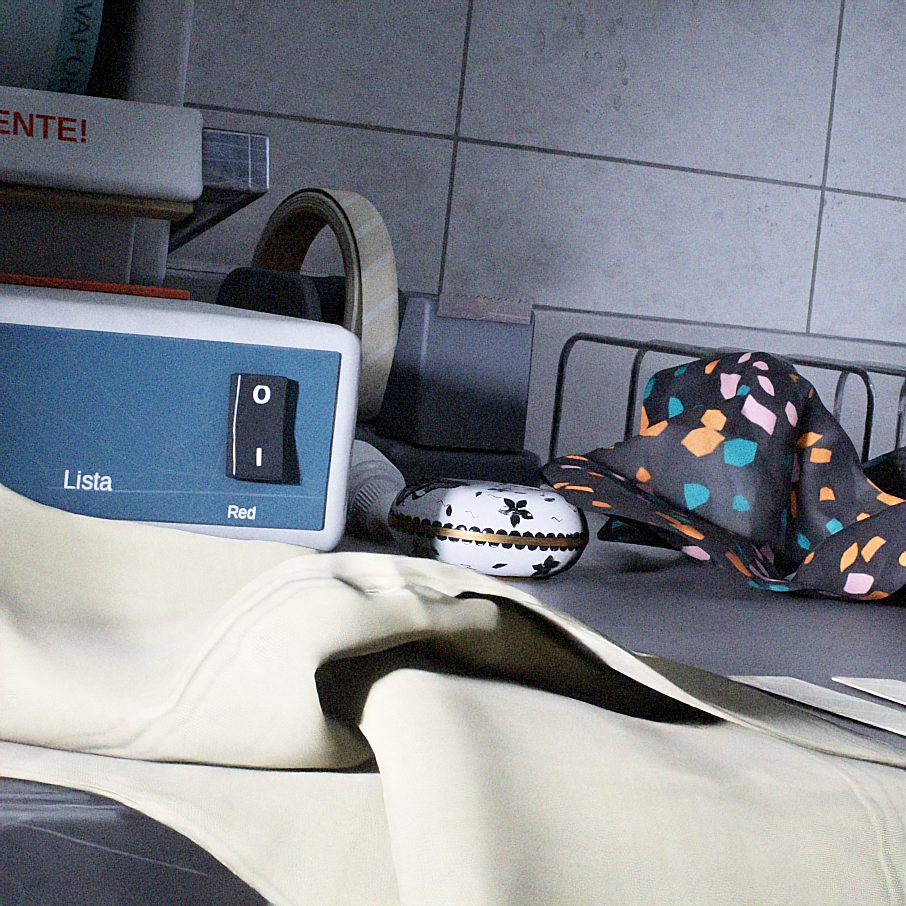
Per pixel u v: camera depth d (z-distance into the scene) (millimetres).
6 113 808
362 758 481
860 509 933
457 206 1197
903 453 1003
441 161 1191
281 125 1154
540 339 1206
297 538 743
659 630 750
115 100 828
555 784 481
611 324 1222
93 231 854
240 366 727
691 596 840
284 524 738
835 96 1282
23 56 866
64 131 817
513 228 1211
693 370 987
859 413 1290
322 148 1164
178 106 882
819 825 510
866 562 869
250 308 1060
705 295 1261
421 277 1193
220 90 1140
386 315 1024
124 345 711
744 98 1258
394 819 460
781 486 929
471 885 451
